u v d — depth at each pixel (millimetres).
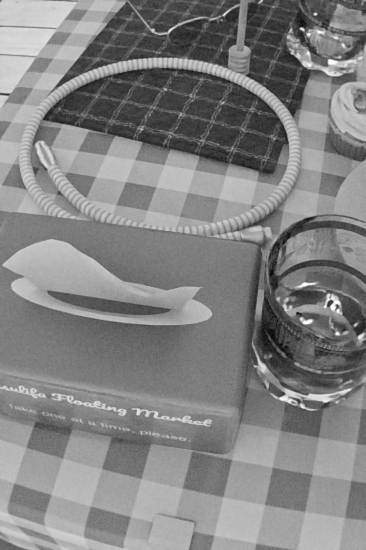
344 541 333
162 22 610
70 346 320
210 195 479
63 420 353
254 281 346
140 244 357
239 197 479
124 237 360
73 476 354
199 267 349
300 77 560
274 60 574
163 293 297
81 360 315
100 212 454
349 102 477
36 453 362
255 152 500
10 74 1726
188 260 352
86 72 559
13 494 346
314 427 375
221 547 332
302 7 528
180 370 314
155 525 337
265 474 358
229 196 479
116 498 348
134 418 328
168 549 331
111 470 358
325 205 476
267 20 617
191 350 320
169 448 367
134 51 578
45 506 343
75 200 462
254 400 385
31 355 316
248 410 382
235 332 327
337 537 334
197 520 341
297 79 558
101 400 314
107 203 473
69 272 326
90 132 518
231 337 325
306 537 335
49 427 372
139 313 332
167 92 541
